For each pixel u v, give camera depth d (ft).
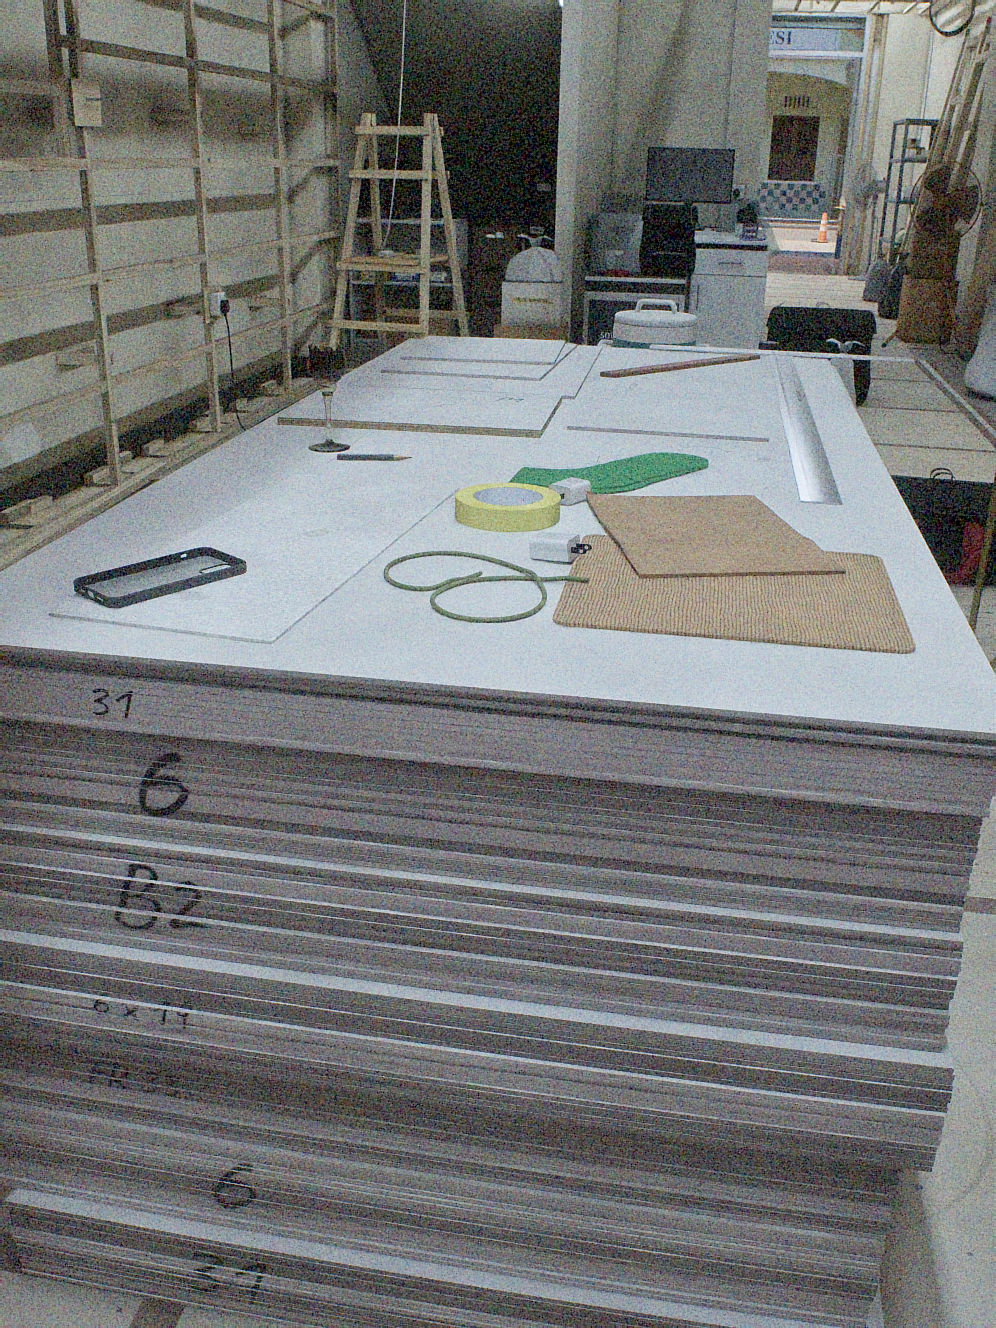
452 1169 3.732
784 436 5.833
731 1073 3.296
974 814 2.920
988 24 30.871
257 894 3.422
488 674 3.080
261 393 19.682
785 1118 3.322
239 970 3.502
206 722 3.213
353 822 3.293
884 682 3.080
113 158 12.980
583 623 3.395
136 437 15.547
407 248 24.478
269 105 18.987
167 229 15.890
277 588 3.623
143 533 4.158
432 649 3.228
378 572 3.812
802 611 3.521
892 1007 3.185
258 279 19.251
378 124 25.008
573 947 3.285
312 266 20.653
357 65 23.234
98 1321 4.038
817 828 3.041
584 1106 3.425
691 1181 3.593
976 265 28.142
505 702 3.017
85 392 12.893
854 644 3.287
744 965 3.209
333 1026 3.492
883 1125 3.265
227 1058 3.613
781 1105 3.294
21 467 12.973
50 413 13.455
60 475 13.760
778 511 4.571
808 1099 3.271
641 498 4.638
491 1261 3.835
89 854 3.480
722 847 3.107
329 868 3.340
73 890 3.547
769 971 3.200
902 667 3.174
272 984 3.472
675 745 2.990
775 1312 3.690
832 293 37.789
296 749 3.237
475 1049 3.429
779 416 6.294
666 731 2.980
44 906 3.575
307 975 3.488
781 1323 3.680
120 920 3.541
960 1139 4.895
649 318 10.958
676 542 4.053
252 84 18.225
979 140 28.682
